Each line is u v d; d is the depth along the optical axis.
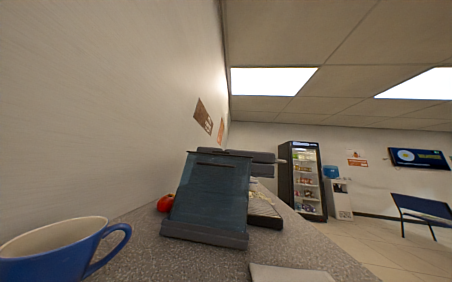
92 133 0.219
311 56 1.188
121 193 0.293
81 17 0.185
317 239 0.274
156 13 0.325
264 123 3.087
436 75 1.252
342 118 2.450
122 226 0.165
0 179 0.138
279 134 2.937
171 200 0.342
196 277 0.158
